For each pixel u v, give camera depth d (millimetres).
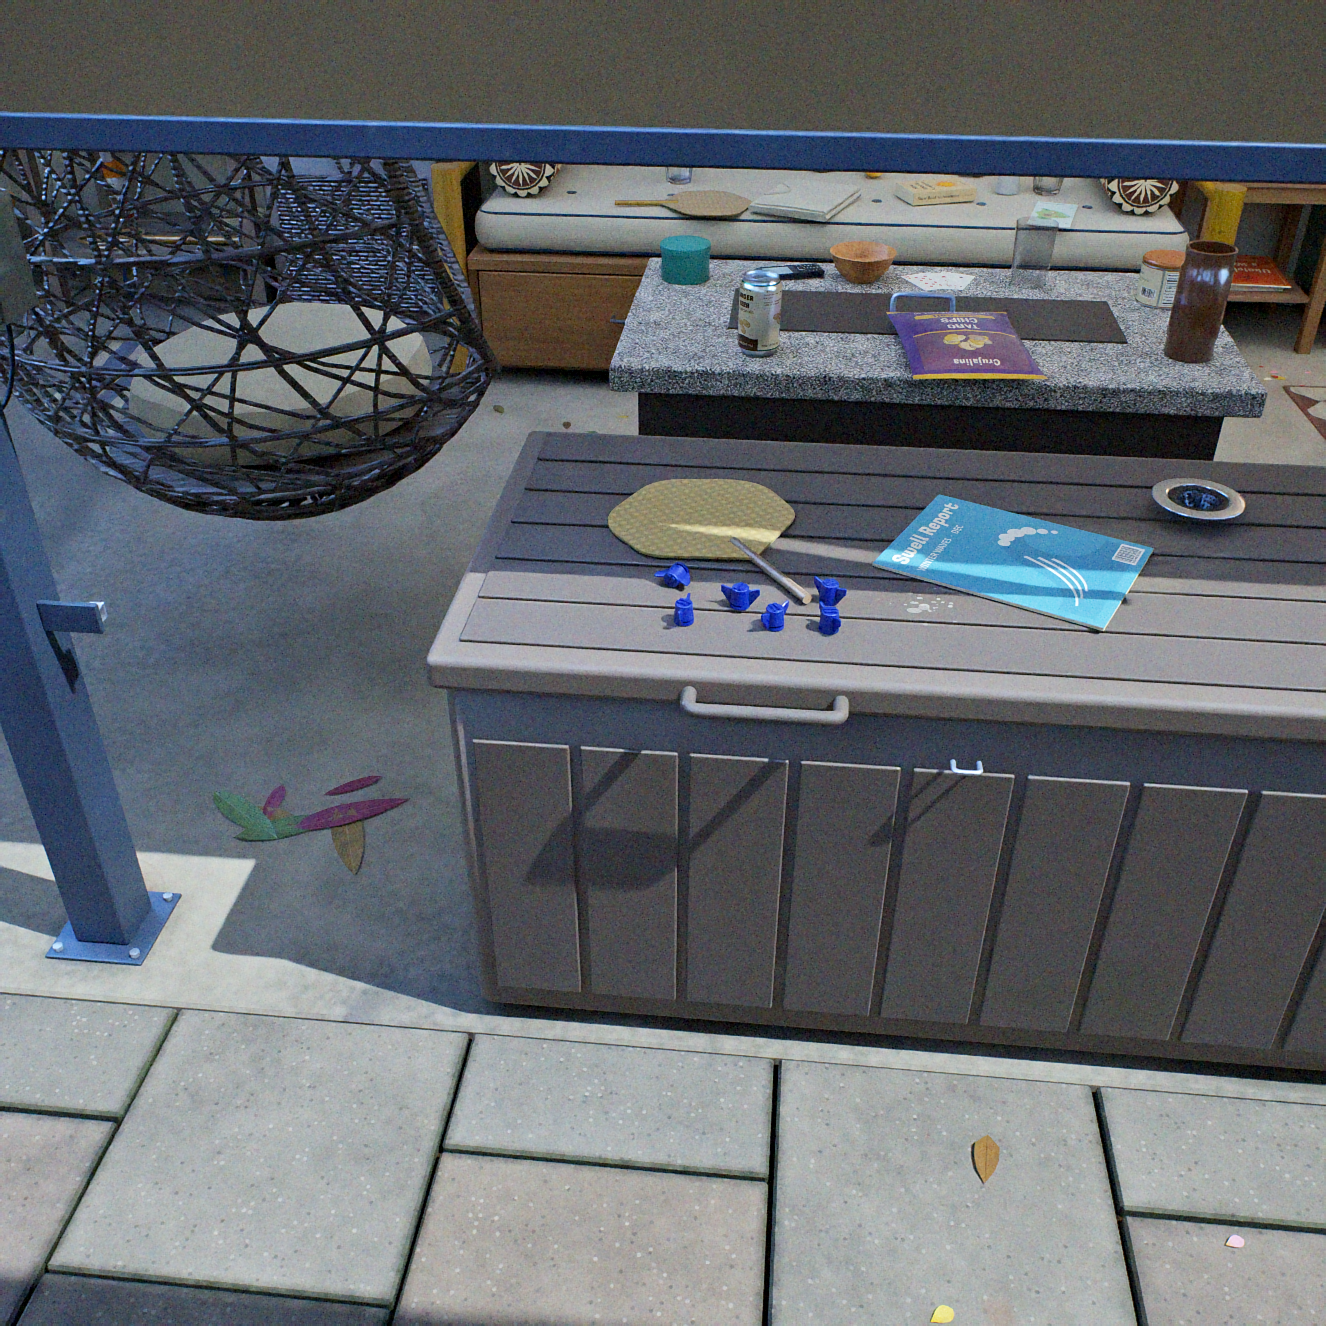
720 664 1405
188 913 1917
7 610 1546
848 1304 1430
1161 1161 1577
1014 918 1548
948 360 1989
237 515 2045
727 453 1826
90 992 1793
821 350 2121
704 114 1180
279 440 1829
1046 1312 1423
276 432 1821
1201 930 1528
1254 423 3350
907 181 3404
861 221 3261
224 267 4041
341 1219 1513
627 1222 1511
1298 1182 1554
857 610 1486
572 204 3352
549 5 1144
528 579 1543
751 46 1145
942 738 1421
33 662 1586
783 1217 1516
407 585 2686
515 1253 1479
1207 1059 1655
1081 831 1465
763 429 2150
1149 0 1094
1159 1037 1633
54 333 2237
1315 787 1406
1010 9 1108
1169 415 2065
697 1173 1572
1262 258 3888
